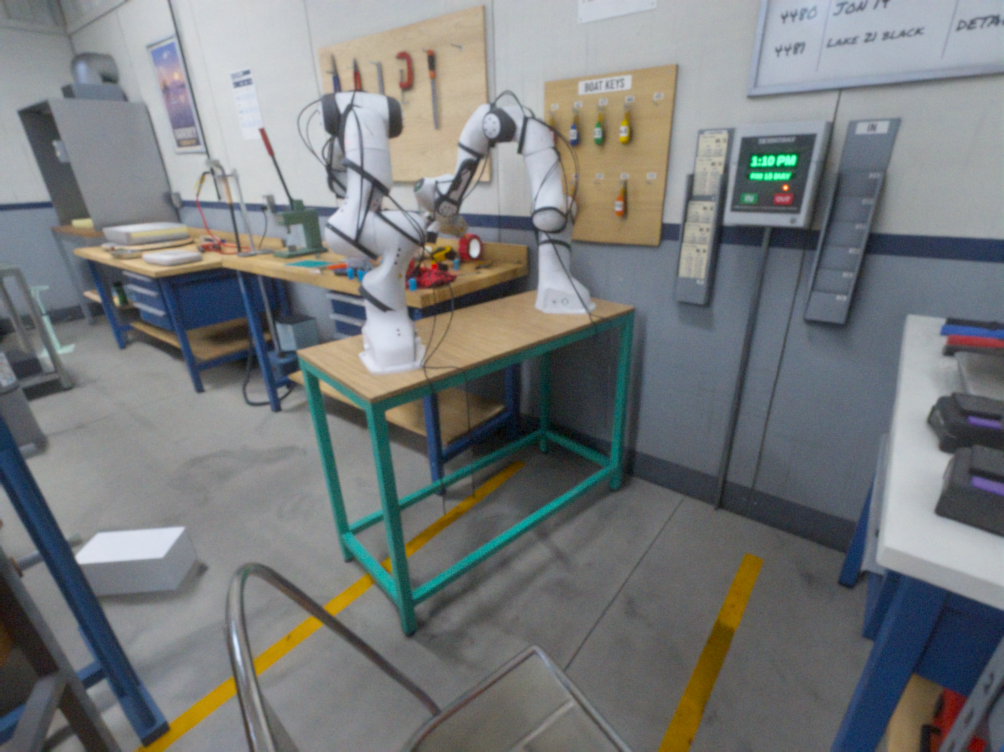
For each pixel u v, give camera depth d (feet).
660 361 6.350
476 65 6.426
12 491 3.373
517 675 2.949
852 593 5.230
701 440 6.380
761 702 4.216
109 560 5.305
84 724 2.196
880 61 4.148
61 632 5.055
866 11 4.097
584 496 6.860
